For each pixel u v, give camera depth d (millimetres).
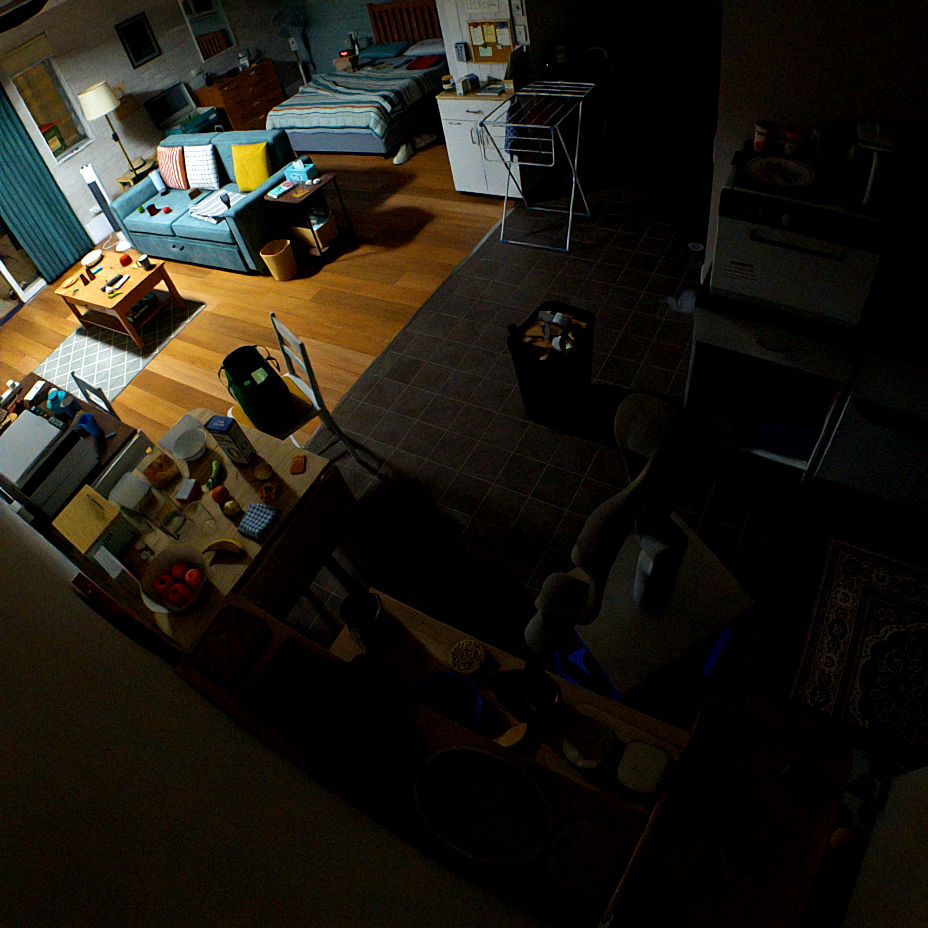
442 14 3793
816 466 2439
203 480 2135
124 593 1875
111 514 1922
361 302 3919
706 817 675
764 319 1986
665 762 1161
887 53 1502
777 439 2481
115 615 959
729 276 1958
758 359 2648
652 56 4596
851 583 2196
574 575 1555
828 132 1683
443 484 2881
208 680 949
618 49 4110
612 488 2705
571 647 2284
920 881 410
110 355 4145
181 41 5491
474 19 3650
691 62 4900
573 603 959
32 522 2347
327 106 5083
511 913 552
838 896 893
